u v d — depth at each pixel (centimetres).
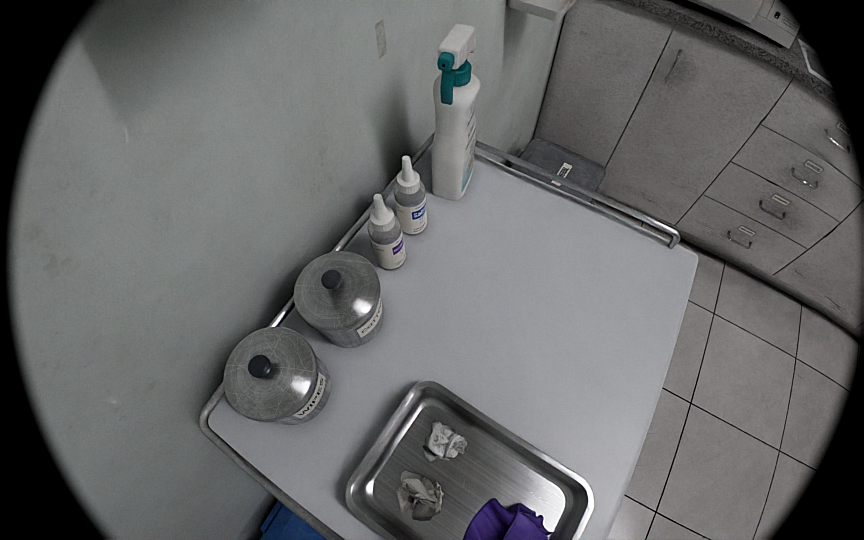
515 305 50.1
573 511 37.4
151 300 33.1
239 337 47.8
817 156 98.3
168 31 23.8
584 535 37.1
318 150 45.0
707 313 145.9
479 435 42.0
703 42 96.7
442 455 38.6
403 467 40.4
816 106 88.3
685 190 137.3
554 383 45.1
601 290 51.1
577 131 145.1
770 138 104.6
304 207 47.7
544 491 39.0
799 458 116.1
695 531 108.2
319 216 51.5
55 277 23.9
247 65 31.1
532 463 40.1
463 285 51.5
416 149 68.1
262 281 47.0
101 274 27.5
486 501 38.7
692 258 53.5
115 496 37.5
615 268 52.7
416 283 51.7
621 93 123.4
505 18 75.0
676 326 48.4
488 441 41.6
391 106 54.4
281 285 51.0
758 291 150.3
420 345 47.5
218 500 61.3
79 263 25.4
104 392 31.9
